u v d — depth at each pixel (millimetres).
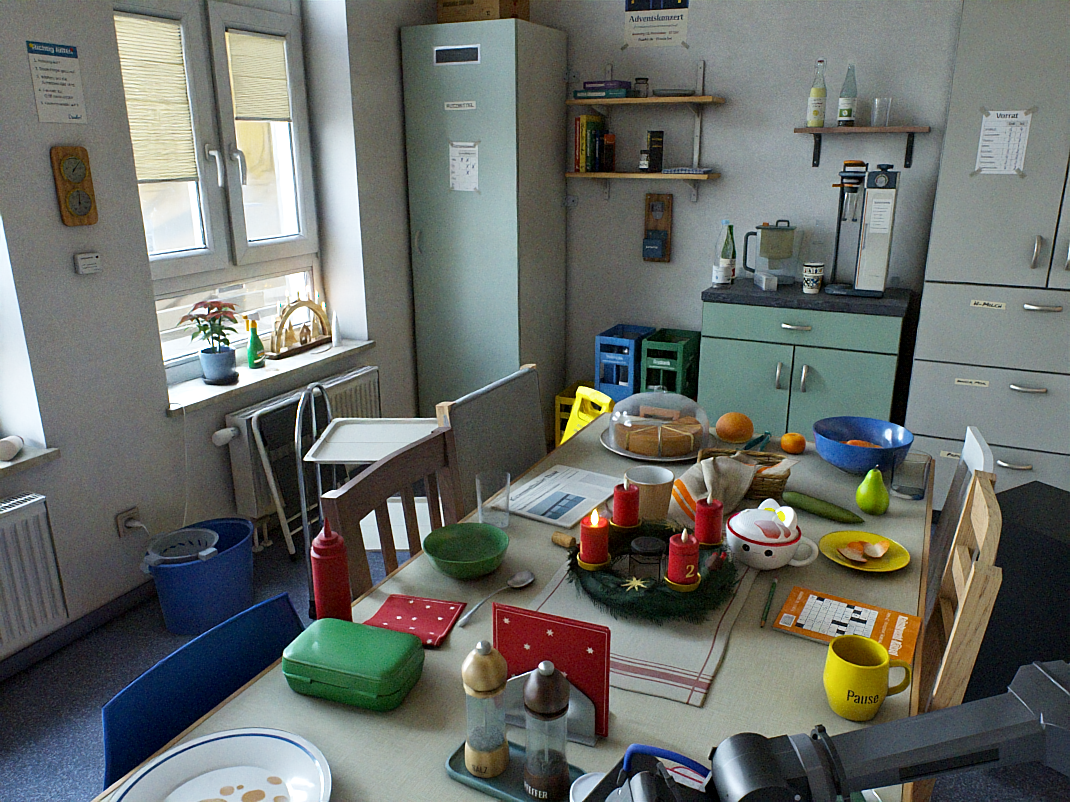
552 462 2051
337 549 1270
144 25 2791
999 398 3098
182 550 2706
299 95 3475
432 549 1540
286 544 3223
